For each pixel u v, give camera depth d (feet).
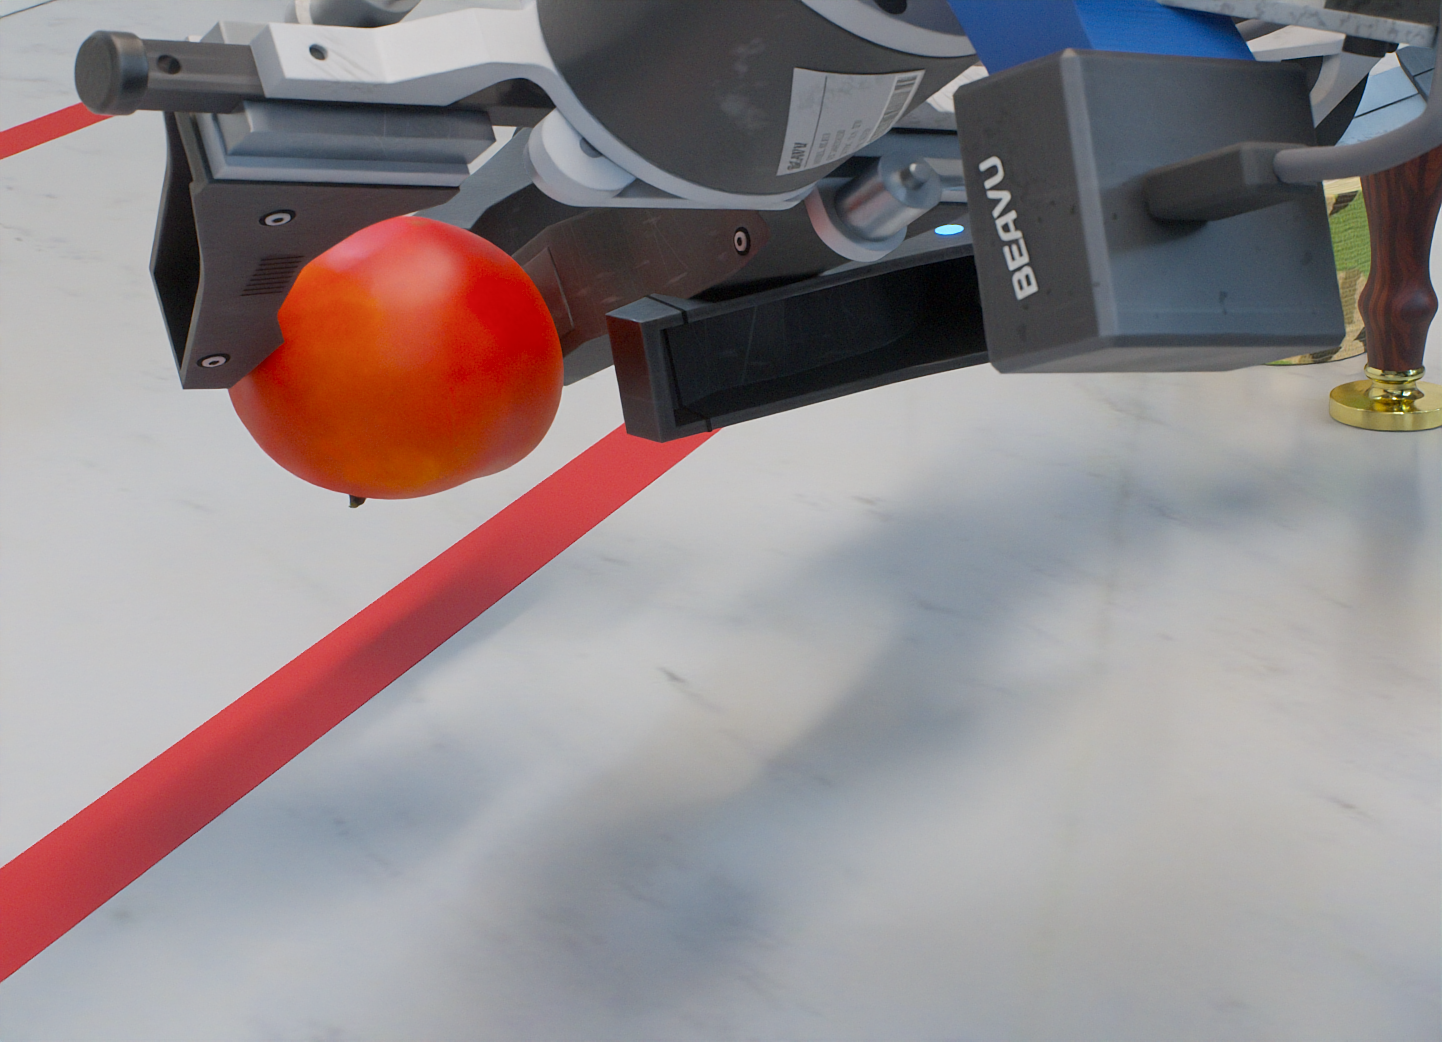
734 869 1.918
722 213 1.871
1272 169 1.325
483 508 2.547
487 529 2.498
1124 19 1.398
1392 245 2.636
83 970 1.817
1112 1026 1.725
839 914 1.859
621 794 2.025
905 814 1.985
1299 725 2.099
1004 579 2.367
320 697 2.186
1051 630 2.269
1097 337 1.347
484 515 2.531
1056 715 2.125
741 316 1.925
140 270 3.263
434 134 1.612
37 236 3.405
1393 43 2.336
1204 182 1.337
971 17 1.438
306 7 1.641
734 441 2.691
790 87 1.539
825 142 1.587
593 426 2.739
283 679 2.218
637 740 2.104
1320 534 2.440
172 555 2.462
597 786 2.037
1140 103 1.373
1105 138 1.358
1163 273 1.364
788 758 2.071
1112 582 2.355
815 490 2.567
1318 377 2.816
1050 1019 1.734
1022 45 1.411
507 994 1.777
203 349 1.781
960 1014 1.742
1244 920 1.838
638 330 1.864
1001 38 1.422
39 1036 1.745
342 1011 1.763
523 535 2.483
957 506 2.522
